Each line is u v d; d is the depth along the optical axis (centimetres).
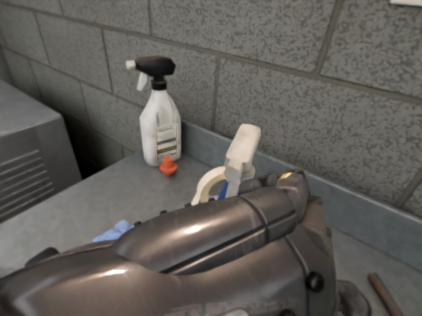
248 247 7.7
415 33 35.4
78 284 5.8
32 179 84.8
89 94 99.3
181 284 6.6
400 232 42.5
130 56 74.3
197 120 69.4
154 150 59.1
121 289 6.0
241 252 7.6
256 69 52.2
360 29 38.9
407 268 43.8
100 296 5.8
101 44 80.1
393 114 41.3
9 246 41.8
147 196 53.8
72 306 5.5
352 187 51.1
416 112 39.4
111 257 6.6
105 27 75.8
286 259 7.9
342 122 46.7
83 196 52.5
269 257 7.8
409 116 40.1
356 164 48.5
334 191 46.5
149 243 6.9
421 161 41.9
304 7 42.1
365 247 46.8
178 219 7.6
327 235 13.6
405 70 37.9
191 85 65.0
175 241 7.0
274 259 7.8
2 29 122.4
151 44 67.1
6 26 118.0
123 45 74.0
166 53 65.3
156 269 6.6
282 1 43.7
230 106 60.5
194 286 6.7
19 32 112.5
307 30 43.4
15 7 104.3
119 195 53.4
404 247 43.2
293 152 55.7
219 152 60.2
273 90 52.0
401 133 41.8
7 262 39.5
